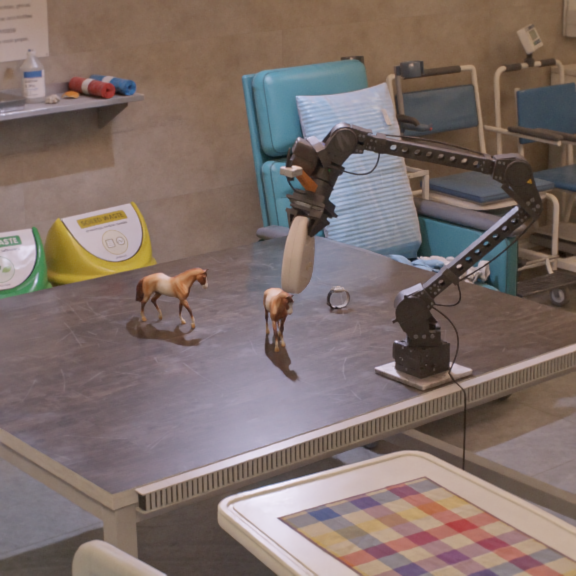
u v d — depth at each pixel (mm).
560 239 6617
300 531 2197
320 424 3153
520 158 3281
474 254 3351
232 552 4161
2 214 5279
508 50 6759
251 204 5999
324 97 5074
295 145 3269
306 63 6019
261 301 4001
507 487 4106
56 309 3948
